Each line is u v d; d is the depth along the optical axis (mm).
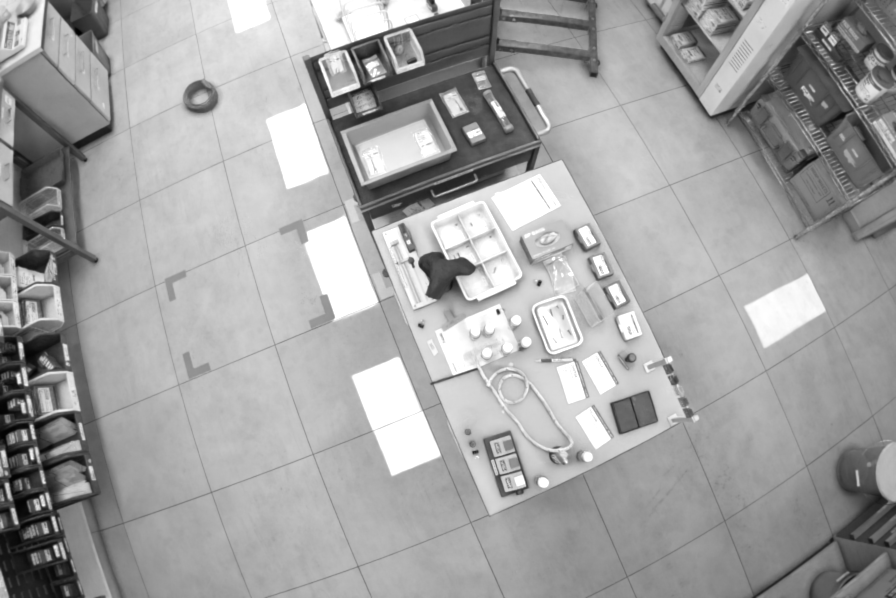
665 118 2981
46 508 1756
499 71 1980
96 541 2215
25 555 1679
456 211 1745
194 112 2990
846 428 2452
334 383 2535
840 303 2658
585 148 2910
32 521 1718
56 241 2339
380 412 2498
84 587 1961
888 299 2666
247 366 2553
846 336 2602
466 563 2297
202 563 2265
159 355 2562
